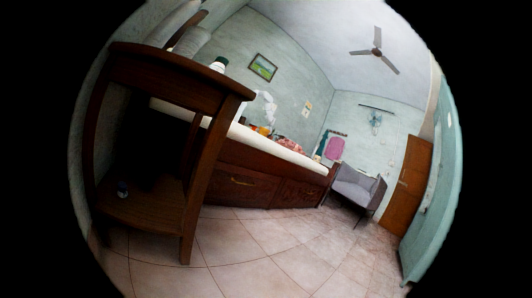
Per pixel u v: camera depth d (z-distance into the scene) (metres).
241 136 0.757
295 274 0.438
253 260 0.471
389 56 1.009
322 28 1.442
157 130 0.454
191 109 0.462
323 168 1.445
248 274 0.377
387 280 0.266
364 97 2.758
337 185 1.673
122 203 0.185
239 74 1.949
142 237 0.266
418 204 1.093
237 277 0.343
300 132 3.220
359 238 1.003
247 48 1.802
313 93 3.057
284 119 2.812
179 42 0.150
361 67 1.925
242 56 1.830
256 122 2.468
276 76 2.338
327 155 3.301
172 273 0.221
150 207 0.263
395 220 1.474
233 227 0.662
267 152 0.876
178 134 0.523
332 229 1.092
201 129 0.582
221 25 1.333
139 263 0.158
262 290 0.309
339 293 0.294
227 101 0.233
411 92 1.241
